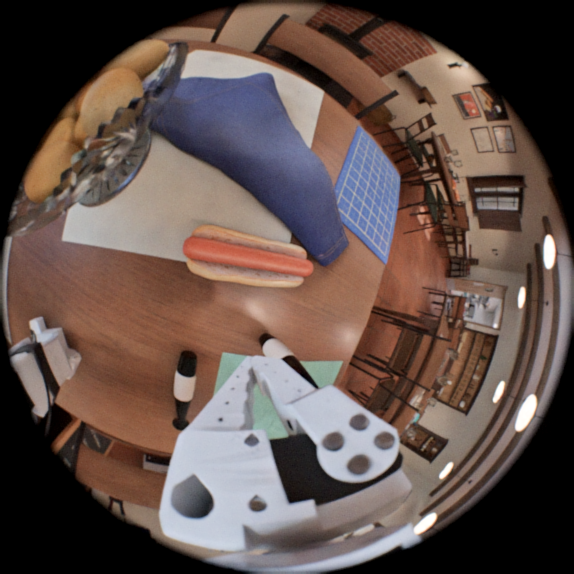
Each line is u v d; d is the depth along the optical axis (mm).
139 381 126
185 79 73
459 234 2388
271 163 139
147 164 103
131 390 119
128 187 99
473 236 2173
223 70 92
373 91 174
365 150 240
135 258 119
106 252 100
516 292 1464
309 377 116
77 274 79
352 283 257
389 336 1845
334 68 141
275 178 145
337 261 235
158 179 114
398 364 1105
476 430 1114
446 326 965
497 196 977
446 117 656
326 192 180
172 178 122
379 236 276
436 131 983
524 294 770
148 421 128
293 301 210
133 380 122
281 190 153
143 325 129
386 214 283
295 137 155
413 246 1911
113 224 99
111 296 108
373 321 1582
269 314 197
